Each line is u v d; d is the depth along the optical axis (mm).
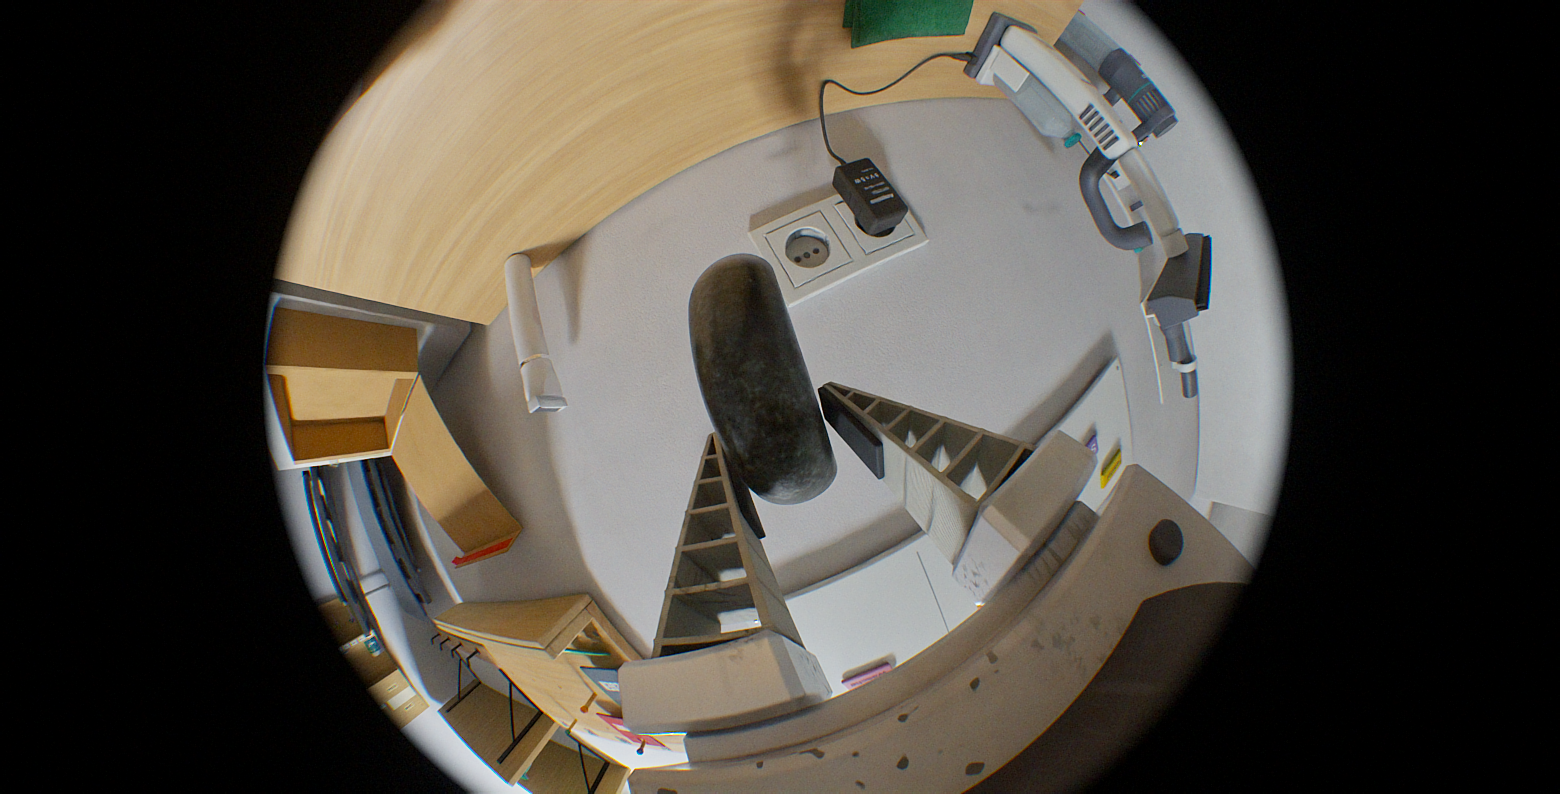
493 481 251
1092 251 224
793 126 246
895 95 223
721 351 52
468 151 79
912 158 239
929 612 209
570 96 103
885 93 218
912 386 233
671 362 243
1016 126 233
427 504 207
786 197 243
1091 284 223
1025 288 229
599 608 233
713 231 245
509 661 222
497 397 253
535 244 210
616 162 188
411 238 84
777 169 244
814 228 232
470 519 222
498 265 193
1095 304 223
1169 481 194
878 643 210
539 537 246
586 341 248
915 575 212
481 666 254
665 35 94
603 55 87
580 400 246
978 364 230
